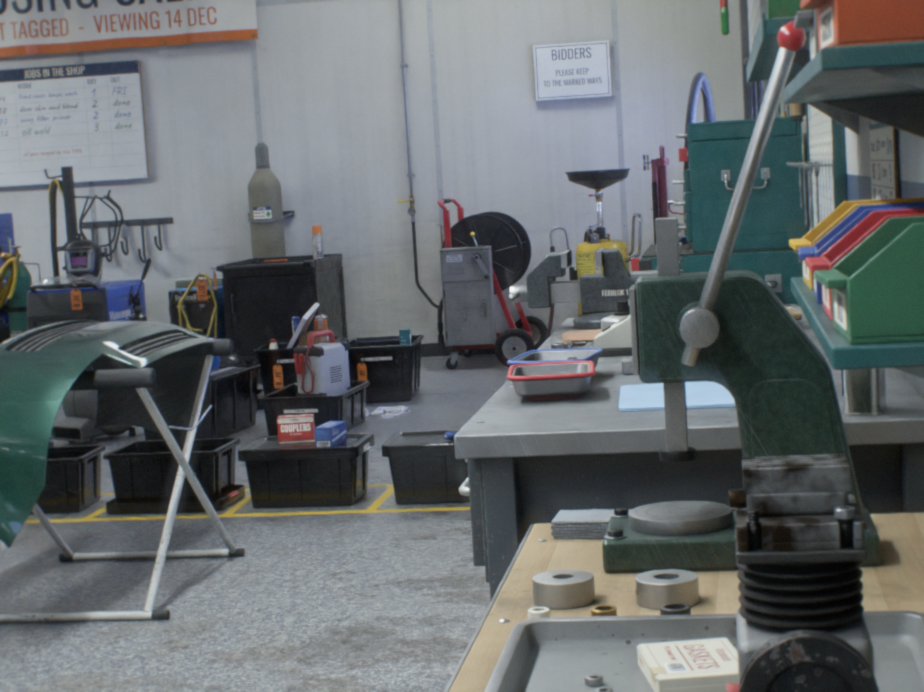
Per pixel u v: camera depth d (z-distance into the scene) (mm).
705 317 1745
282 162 11850
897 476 2126
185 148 11938
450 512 6331
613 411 2264
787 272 4906
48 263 12170
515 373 2475
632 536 1804
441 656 4443
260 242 11655
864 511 1860
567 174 10817
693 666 1368
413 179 11731
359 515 6376
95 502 6974
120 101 11923
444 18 11585
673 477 2166
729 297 1783
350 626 4796
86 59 11973
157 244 11922
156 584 5068
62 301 10753
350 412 8555
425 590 5161
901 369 1079
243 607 5086
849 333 1070
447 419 8743
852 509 1161
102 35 11881
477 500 2228
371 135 11741
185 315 10833
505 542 2165
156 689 4300
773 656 1136
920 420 2056
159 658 4584
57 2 11916
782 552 1163
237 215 11935
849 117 3290
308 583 5341
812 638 1131
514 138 11602
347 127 11759
